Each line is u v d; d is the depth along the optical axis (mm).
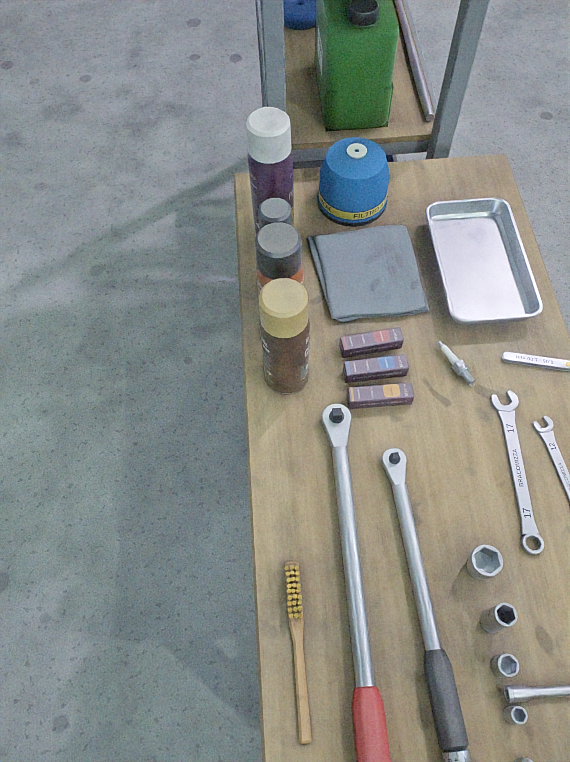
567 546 780
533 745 679
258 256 780
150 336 1610
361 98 1169
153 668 1236
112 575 1324
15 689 1224
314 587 763
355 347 898
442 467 833
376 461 839
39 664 1244
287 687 711
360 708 671
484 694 703
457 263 986
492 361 909
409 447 848
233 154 1922
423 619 723
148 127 1989
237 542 1351
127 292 1679
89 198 1848
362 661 698
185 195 1844
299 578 763
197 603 1293
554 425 858
